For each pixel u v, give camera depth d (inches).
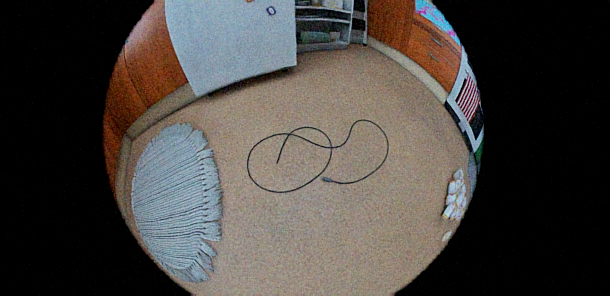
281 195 13.49
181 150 17.03
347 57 35.28
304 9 31.99
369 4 30.49
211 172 14.87
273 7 14.18
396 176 13.33
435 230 5.79
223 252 8.87
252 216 12.00
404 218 9.63
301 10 32.12
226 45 16.66
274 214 12.19
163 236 7.37
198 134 18.77
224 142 18.01
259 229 11.12
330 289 5.77
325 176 14.56
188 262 6.19
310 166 15.43
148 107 17.10
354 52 39.13
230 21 13.68
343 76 27.47
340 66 30.78
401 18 21.95
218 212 11.68
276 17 15.84
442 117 19.29
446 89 18.38
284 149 16.99
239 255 8.94
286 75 28.07
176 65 15.87
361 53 39.15
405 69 34.75
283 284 6.76
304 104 21.87
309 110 20.97
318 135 18.04
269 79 27.43
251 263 8.44
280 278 7.34
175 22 8.47
